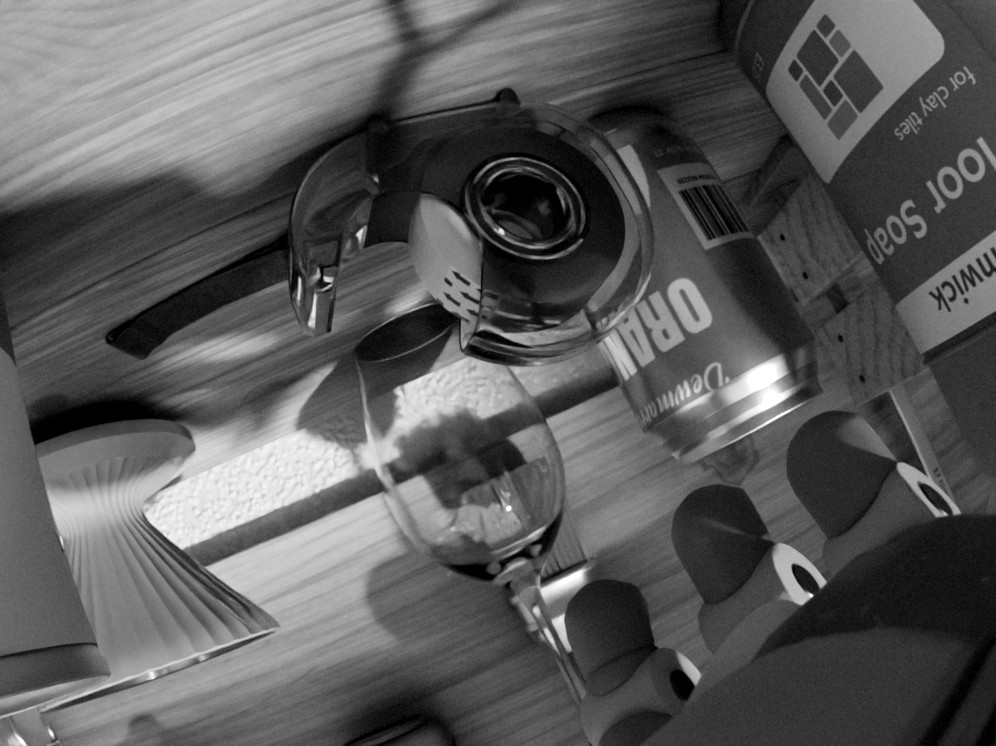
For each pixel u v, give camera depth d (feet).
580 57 0.653
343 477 1.447
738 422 0.691
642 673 0.534
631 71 0.713
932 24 0.441
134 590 0.783
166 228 0.604
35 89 0.381
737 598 0.526
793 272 1.202
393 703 1.272
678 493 1.421
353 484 1.444
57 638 0.321
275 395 1.137
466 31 0.550
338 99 0.561
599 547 1.382
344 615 1.314
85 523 0.845
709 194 0.733
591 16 0.596
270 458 1.447
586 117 0.768
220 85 0.478
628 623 0.571
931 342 0.573
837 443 0.478
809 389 0.703
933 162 0.485
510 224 0.948
